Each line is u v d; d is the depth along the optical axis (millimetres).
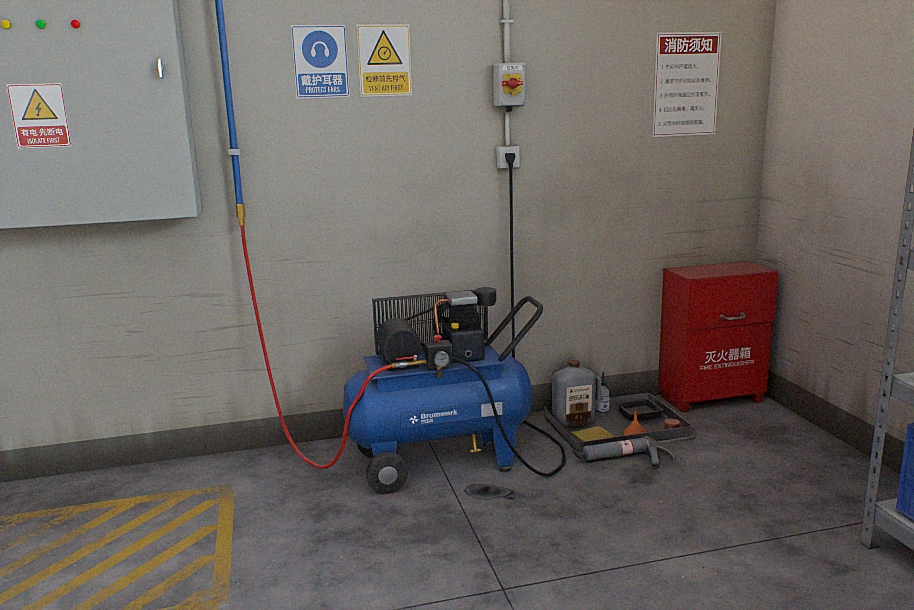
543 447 3094
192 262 2906
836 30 2912
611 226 3302
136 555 2442
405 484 2834
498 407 2812
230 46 2749
